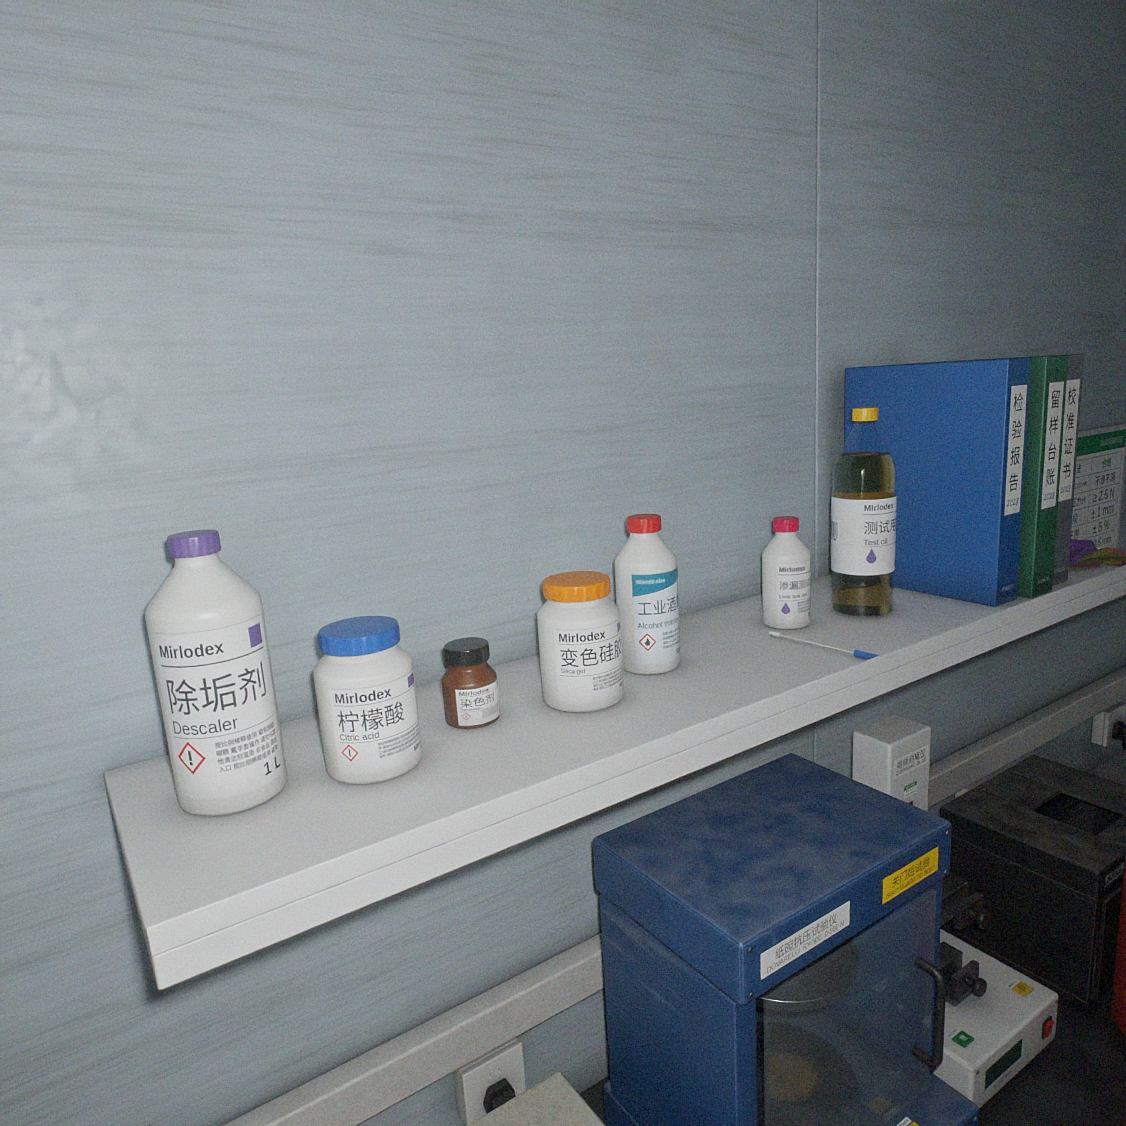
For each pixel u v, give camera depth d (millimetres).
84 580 735
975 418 1067
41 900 753
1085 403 1692
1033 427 1075
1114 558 1284
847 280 1235
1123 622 1948
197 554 645
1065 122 1498
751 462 1179
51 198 680
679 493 1112
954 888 1170
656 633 908
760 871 868
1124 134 1619
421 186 852
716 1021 811
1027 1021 1134
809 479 1254
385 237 839
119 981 802
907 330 1332
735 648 992
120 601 753
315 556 847
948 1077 1095
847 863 873
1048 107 1461
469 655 793
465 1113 1025
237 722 656
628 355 1030
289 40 762
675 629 922
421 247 861
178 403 756
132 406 735
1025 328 1525
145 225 720
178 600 634
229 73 739
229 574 663
